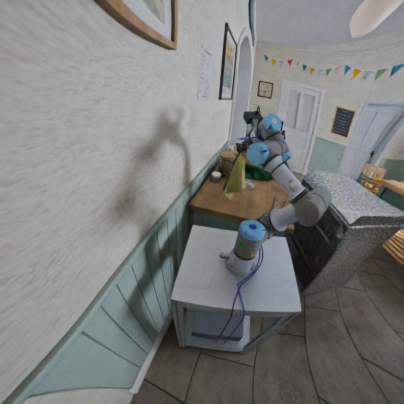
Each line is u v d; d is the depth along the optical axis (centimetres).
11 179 18.1
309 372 89.3
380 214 91.6
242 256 61.9
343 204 104.2
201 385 82.5
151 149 54.4
